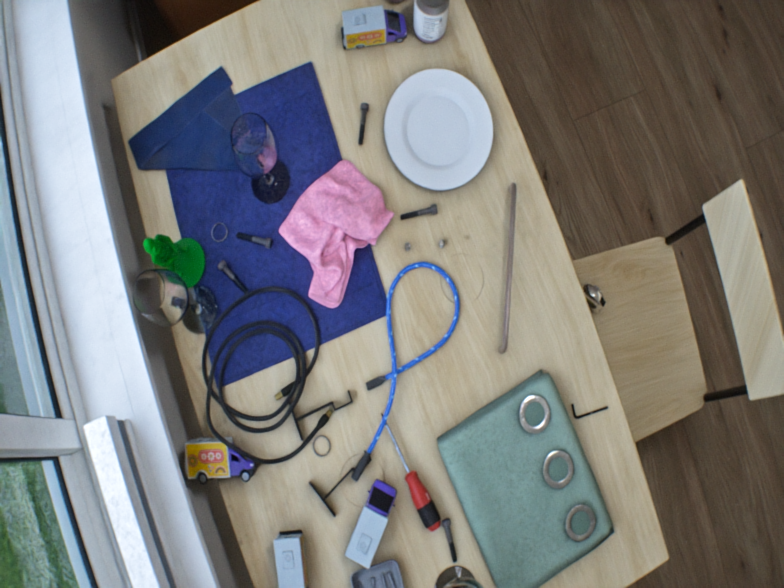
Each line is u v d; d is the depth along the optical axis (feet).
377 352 3.965
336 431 3.905
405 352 3.966
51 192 3.587
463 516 3.841
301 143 4.119
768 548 6.152
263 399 3.927
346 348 3.968
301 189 4.080
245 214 4.060
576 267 5.039
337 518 3.839
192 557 3.327
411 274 4.025
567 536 3.767
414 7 3.978
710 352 6.435
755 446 6.302
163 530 3.328
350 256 3.982
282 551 3.610
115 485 3.036
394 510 3.846
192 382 3.938
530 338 3.977
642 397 4.909
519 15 6.909
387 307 3.961
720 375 6.403
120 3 6.289
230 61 4.209
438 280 4.021
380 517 3.637
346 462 3.882
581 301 4.007
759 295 3.930
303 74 4.181
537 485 3.815
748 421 6.338
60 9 3.753
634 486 3.859
